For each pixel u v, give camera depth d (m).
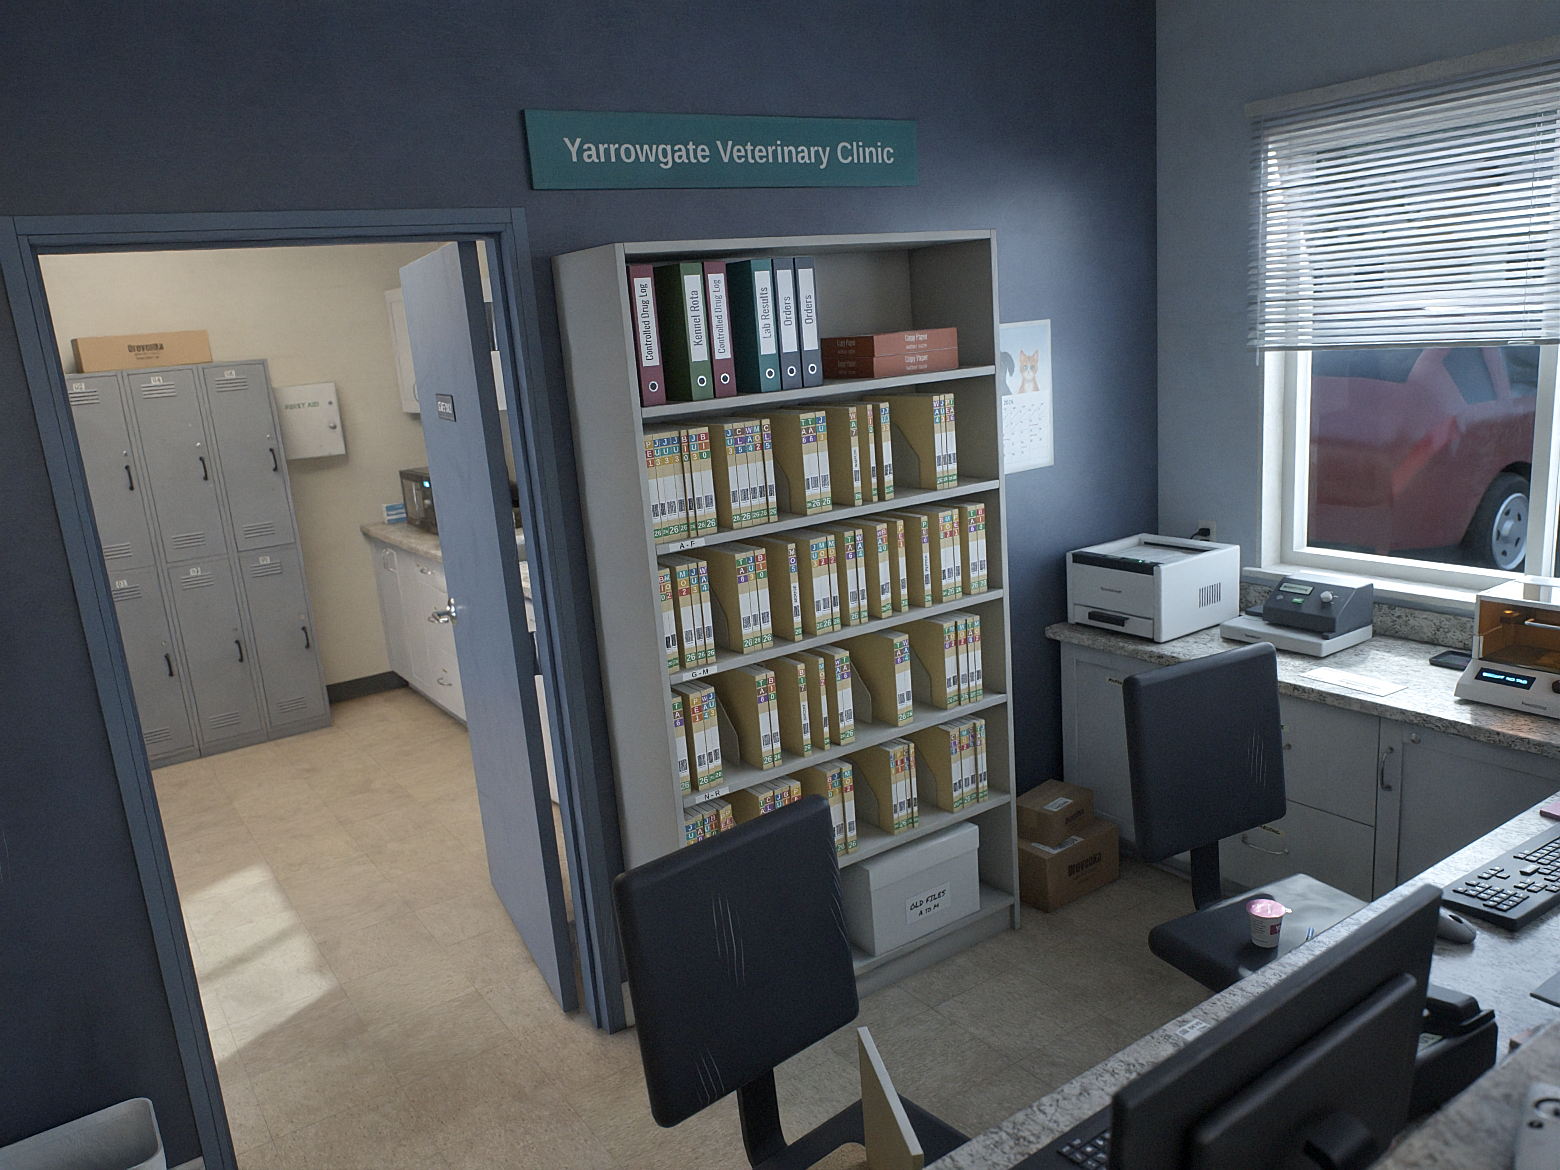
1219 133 3.549
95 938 2.363
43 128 2.115
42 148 2.118
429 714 5.883
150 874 2.392
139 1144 2.383
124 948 2.396
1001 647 3.236
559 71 2.625
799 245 2.656
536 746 3.004
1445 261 3.055
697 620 2.678
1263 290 3.501
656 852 2.837
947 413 3.001
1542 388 3.042
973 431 3.160
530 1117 2.777
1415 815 2.894
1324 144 3.391
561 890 3.105
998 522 3.149
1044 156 3.477
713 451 2.697
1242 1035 1.009
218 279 5.610
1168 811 2.526
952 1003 3.093
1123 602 3.562
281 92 2.320
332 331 5.932
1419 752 2.854
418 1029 3.172
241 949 3.682
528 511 2.788
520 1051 3.037
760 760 2.846
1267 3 3.346
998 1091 2.734
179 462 5.256
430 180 2.505
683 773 2.718
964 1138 1.929
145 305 5.457
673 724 2.661
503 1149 2.674
